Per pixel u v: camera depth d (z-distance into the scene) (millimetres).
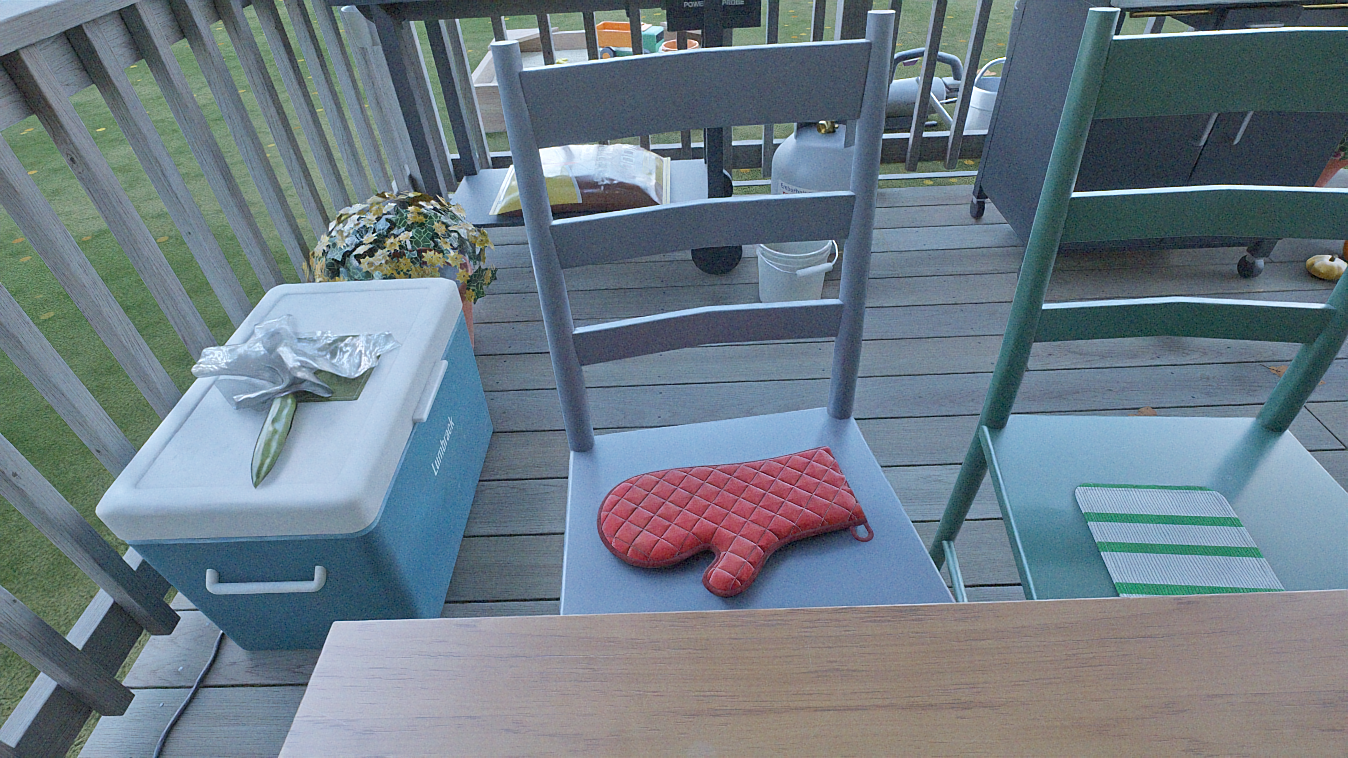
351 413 1049
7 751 861
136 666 1171
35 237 945
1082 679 363
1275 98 667
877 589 721
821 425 909
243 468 971
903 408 1570
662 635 393
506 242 2244
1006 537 1293
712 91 680
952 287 1933
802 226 763
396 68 1678
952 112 2942
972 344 1736
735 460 868
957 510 1024
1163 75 651
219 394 1098
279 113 1497
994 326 1788
